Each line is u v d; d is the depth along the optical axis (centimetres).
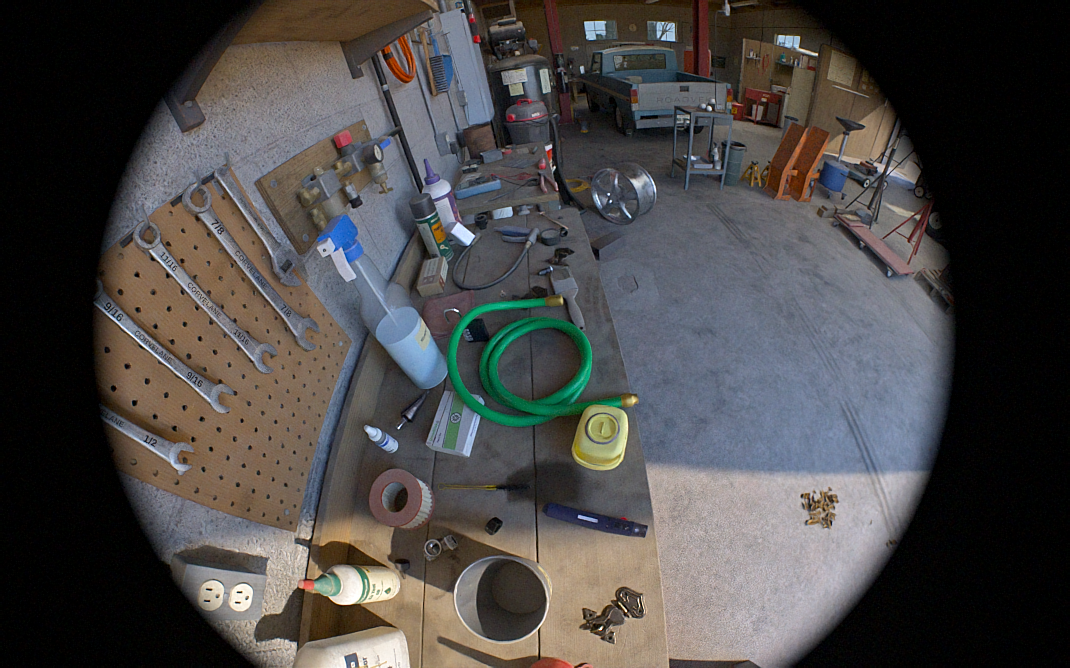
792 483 90.8
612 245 208.4
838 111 292.1
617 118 436.4
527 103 180.4
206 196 20.0
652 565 30.0
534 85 185.6
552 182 101.0
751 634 57.1
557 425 46.8
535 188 102.1
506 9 293.9
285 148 35.7
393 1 30.8
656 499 105.4
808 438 100.5
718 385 132.2
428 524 38.9
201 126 19.6
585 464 37.8
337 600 22.4
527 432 46.9
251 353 26.5
